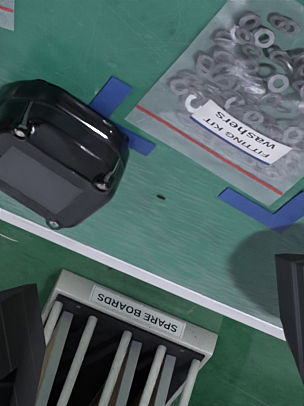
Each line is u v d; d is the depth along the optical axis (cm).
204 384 250.1
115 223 66.9
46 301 241.4
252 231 63.7
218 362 240.8
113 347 236.7
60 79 58.3
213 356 239.4
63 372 252.4
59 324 228.5
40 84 58.4
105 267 224.3
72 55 56.6
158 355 228.8
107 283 228.7
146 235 66.9
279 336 71.3
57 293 227.3
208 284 69.1
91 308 227.5
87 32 55.0
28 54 57.4
